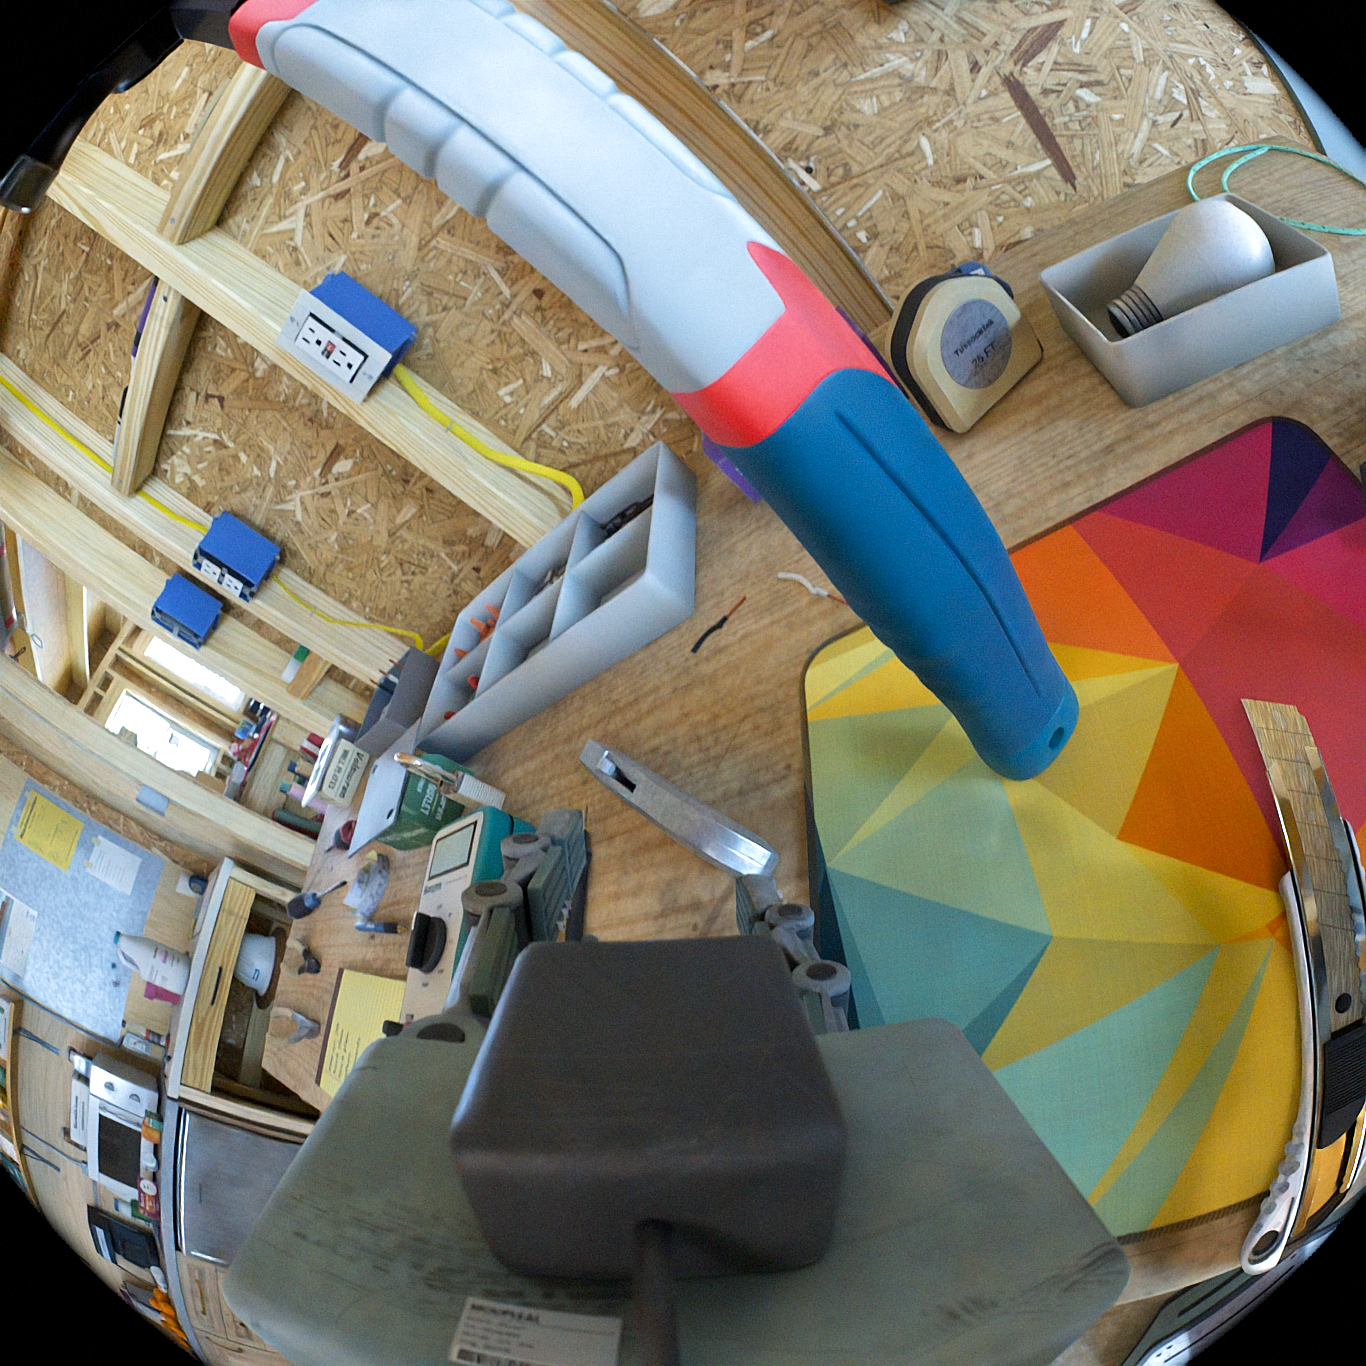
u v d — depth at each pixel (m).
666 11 0.233
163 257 0.329
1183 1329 0.162
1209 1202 0.072
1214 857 0.129
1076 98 0.237
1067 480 0.232
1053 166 0.289
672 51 0.259
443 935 0.317
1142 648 0.176
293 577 0.763
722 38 0.250
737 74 0.272
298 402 0.558
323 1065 0.430
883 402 0.102
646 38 0.303
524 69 0.057
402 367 0.502
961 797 0.202
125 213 0.278
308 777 1.885
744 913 0.191
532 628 0.510
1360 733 0.104
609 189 0.071
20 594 1.657
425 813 0.449
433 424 0.538
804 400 0.097
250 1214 0.954
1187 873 0.133
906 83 0.263
